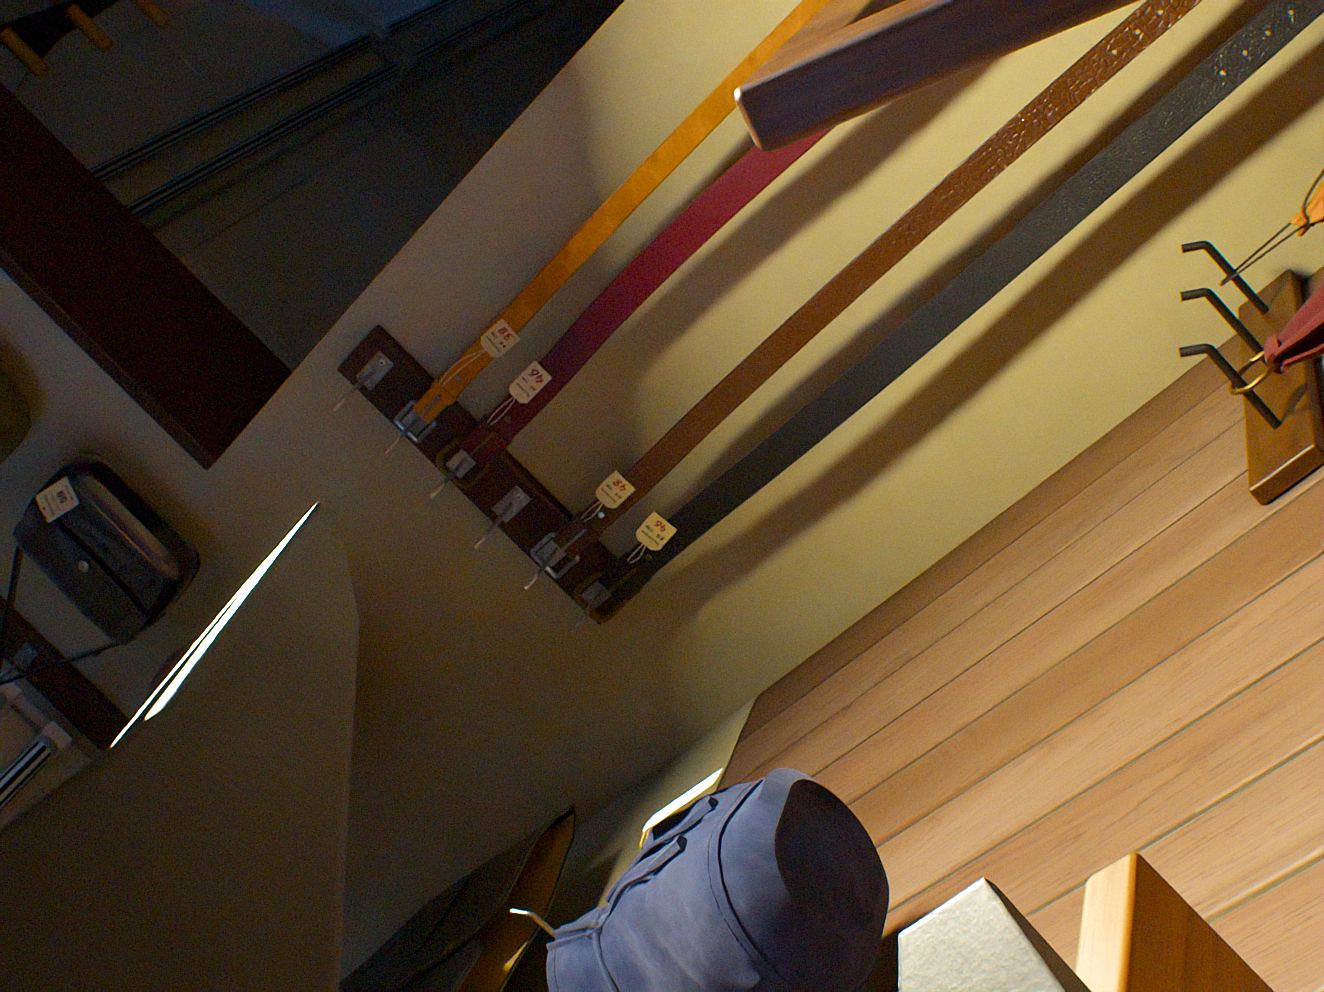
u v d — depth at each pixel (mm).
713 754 1750
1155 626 1140
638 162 1555
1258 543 1107
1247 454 1190
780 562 1708
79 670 2081
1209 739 960
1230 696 982
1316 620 964
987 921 134
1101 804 1005
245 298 2989
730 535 1711
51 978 51
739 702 1803
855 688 1552
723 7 1465
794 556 1700
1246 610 1047
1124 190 1435
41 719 2130
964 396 1568
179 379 1883
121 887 58
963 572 1565
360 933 2149
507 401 1650
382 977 1635
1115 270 1470
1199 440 1339
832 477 1647
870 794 1320
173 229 2961
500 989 1481
